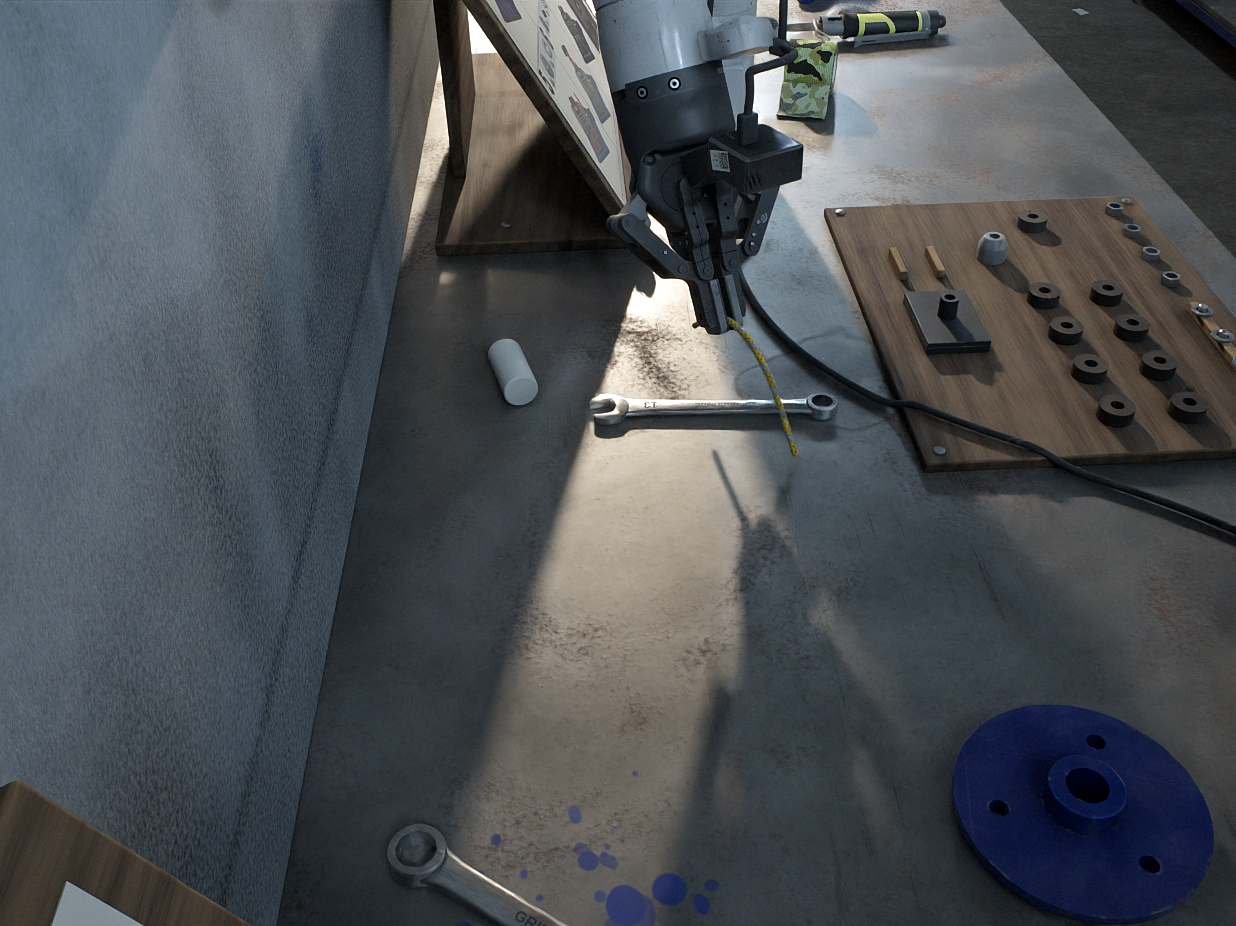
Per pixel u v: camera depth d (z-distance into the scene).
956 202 1.071
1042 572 0.702
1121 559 0.710
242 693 0.503
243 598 0.511
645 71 0.738
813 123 1.212
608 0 0.737
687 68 0.737
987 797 0.570
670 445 0.803
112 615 0.371
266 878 0.525
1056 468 0.777
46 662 0.325
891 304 0.921
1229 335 0.864
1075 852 0.546
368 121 0.879
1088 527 0.732
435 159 1.161
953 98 1.257
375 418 0.833
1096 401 0.818
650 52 0.734
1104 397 0.805
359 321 0.808
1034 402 0.819
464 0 0.877
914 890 0.543
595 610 0.685
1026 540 0.724
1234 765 0.593
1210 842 0.548
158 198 0.430
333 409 0.712
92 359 0.365
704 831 0.570
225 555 0.489
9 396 0.311
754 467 0.783
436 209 1.078
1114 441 0.784
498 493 0.767
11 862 0.225
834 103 1.251
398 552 0.726
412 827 0.561
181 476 0.441
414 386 0.862
